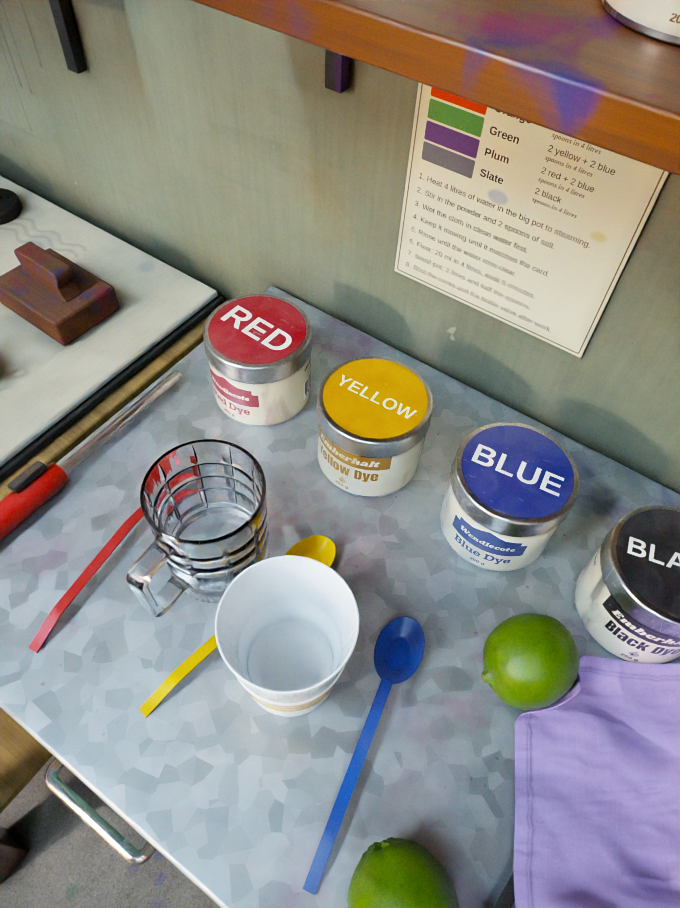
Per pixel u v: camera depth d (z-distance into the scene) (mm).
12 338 725
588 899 395
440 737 460
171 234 795
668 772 446
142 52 624
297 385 593
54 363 705
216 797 431
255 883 404
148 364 741
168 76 625
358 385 543
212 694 470
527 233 510
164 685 463
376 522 561
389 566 537
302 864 411
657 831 427
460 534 523
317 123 561
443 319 627
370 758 449
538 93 246
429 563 540
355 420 521
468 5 272
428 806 434
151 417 617
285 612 477
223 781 437
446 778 444
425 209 550
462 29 258
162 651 486
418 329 656
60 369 701
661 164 238
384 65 275
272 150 611
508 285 553
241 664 445
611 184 448
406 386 545
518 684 436
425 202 546
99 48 654
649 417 563
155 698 461
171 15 575
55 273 685
